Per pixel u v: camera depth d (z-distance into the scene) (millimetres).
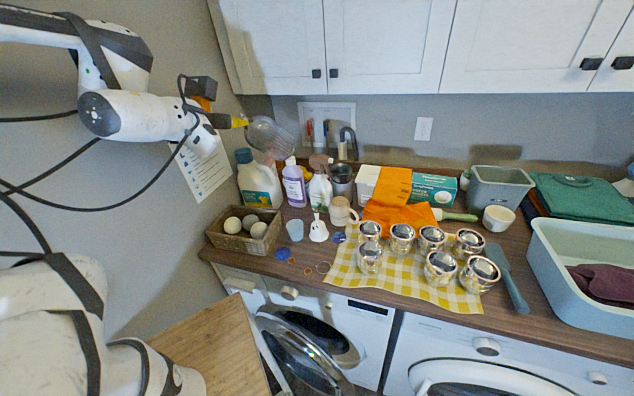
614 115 850
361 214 952
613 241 650
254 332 763
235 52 812
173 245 757
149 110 385
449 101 985
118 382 295
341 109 1144
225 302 642
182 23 699
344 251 802
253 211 919
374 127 1150
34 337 233
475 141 1045
